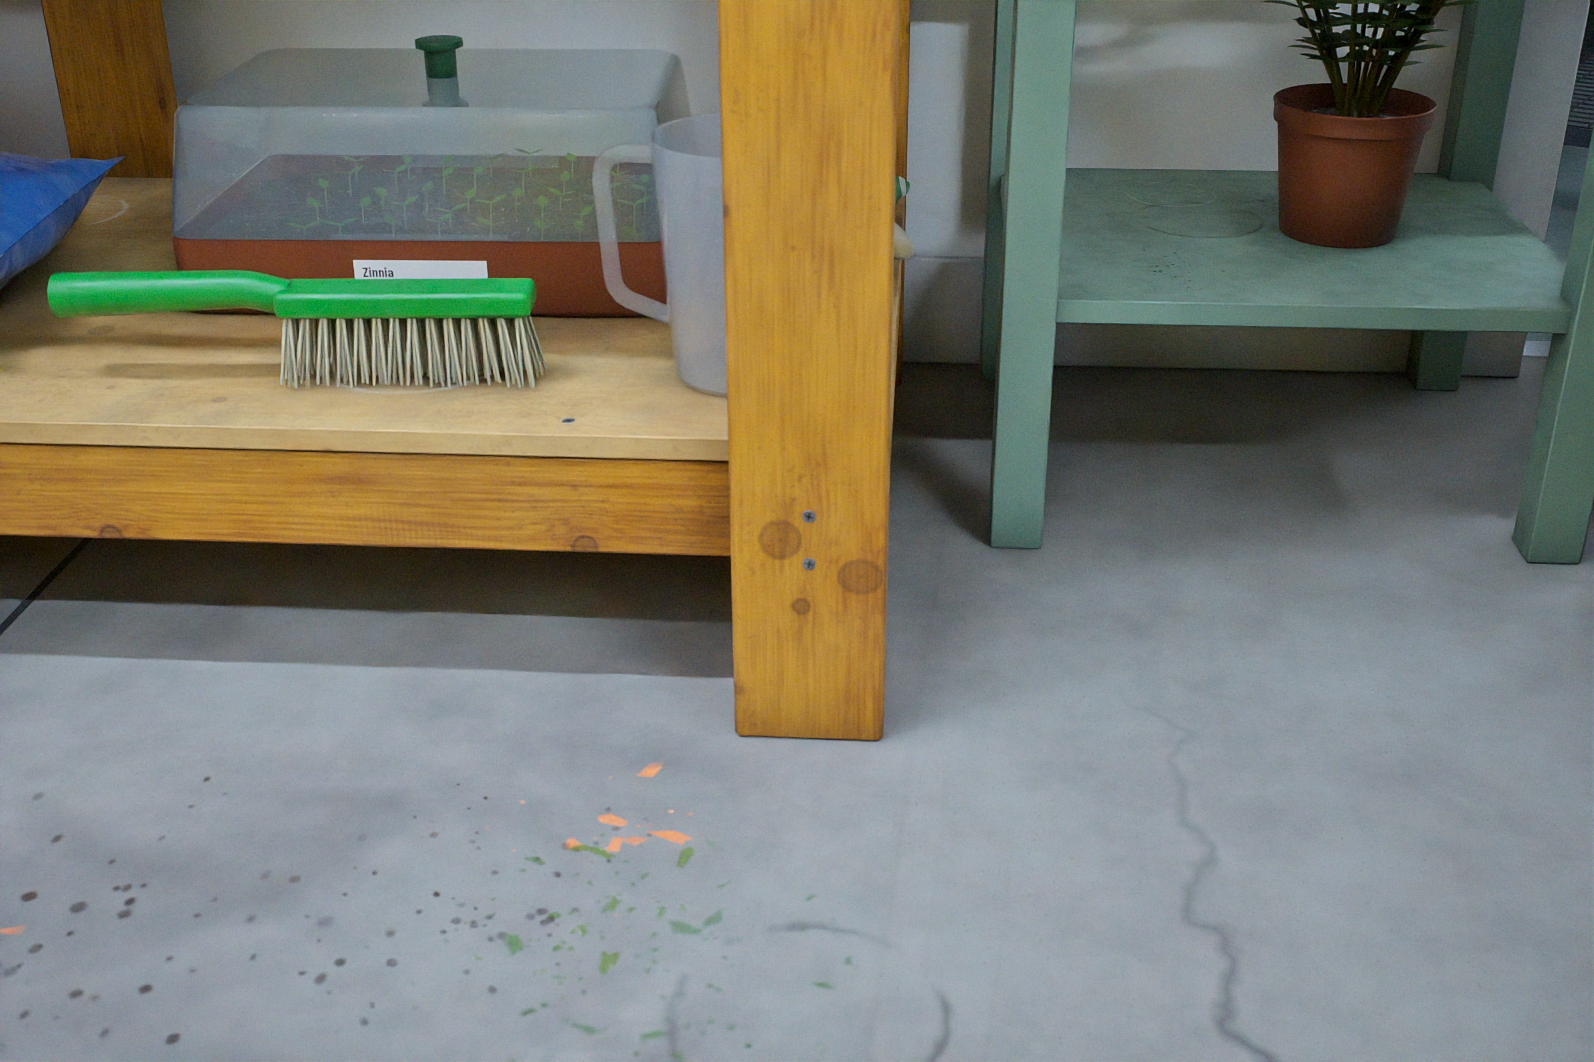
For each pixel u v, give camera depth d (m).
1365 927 0.900
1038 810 0.992
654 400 1.066
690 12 1.504
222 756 1.045
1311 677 1.120
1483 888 0.928
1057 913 0.911
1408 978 0.865
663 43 1.517
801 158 0.899
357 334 1.070
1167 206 1.407
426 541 1.060
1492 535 1.299
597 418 1.041
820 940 0.893
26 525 1.075
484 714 1.085
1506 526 1.312
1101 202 1.418
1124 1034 0.831
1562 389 1.199
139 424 1.037
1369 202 1.285
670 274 1.185
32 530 1.076
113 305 1.063
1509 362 1.574
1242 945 0.888
